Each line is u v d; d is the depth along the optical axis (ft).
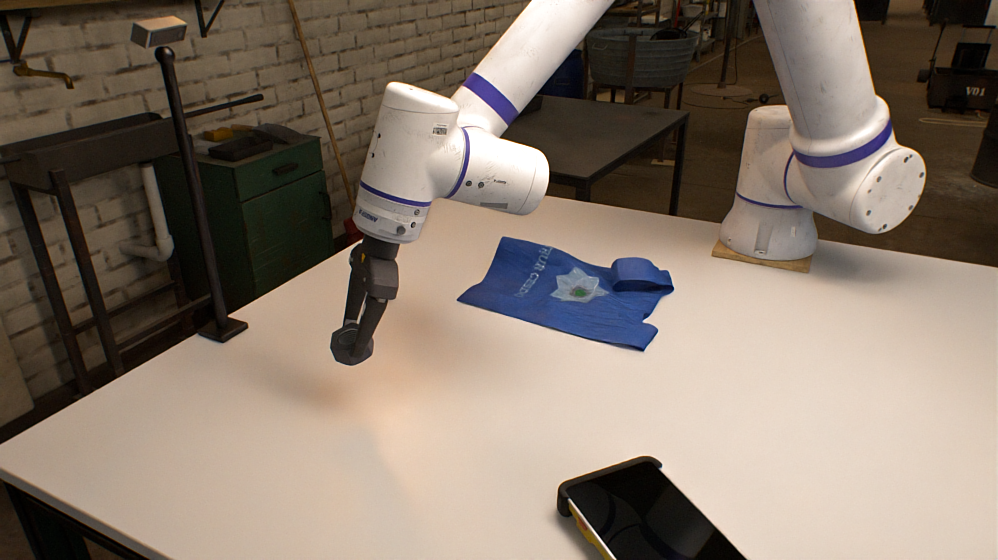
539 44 3.354
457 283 4.483
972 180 14.508
